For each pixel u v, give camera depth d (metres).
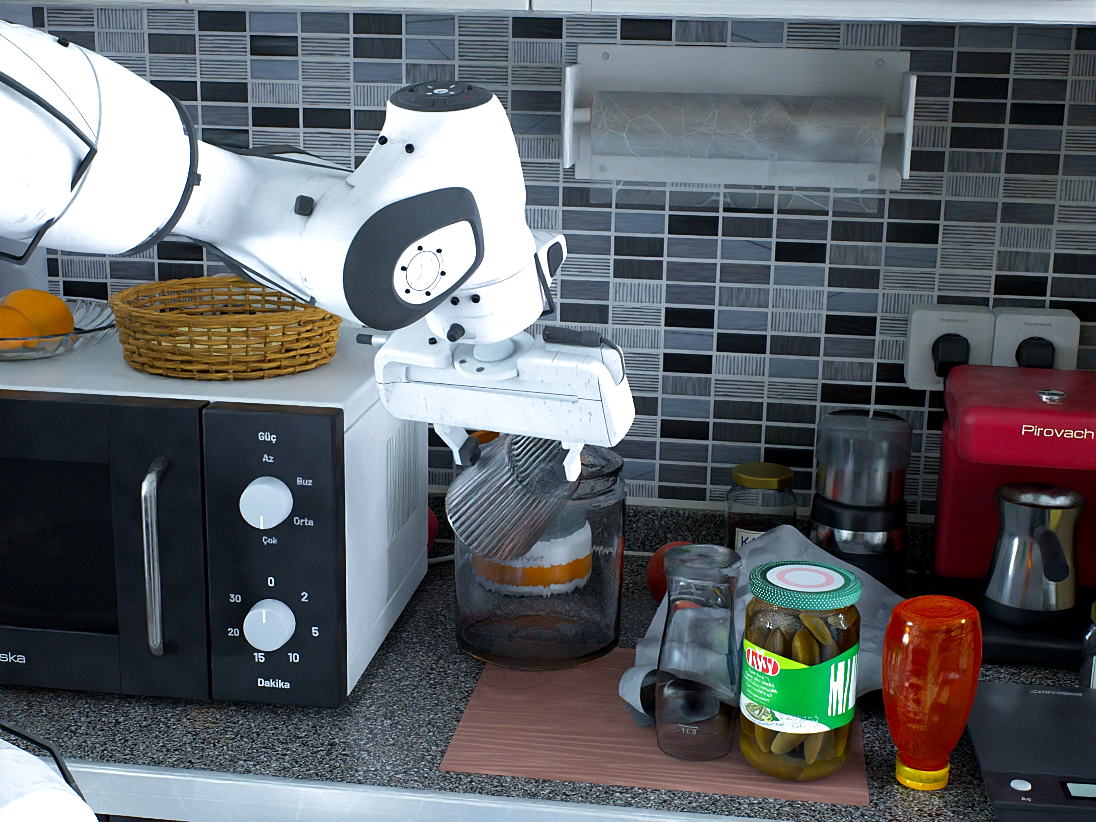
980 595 1.517
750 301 1.686
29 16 1.722
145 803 1.236
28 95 0.775
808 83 1.617
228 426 1.266
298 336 1.362
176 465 1.281
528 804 1.194
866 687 1.280
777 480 1.634
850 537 1.579
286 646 1.306
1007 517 1.474
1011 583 1.477
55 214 0.820
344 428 1.288
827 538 1.592
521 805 1.193
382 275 1.000
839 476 1.576
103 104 0.817
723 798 1.210
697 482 1.743
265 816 1.223
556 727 1.316
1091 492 1.544
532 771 1.239
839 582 1.211
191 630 1.315
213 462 1.276
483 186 1.052
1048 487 1.523
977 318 1.614
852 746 1.292
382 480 1.423
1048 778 1.201
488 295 1.097
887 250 1.652
